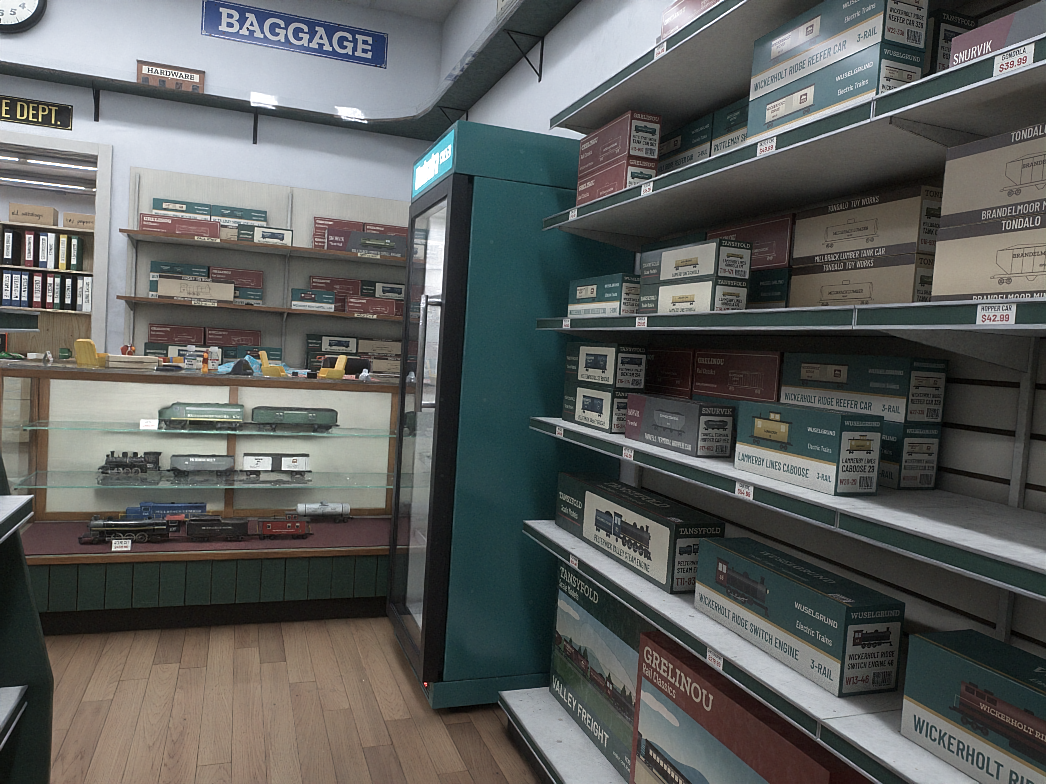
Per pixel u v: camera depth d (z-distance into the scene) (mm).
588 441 1819
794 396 1510
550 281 2298
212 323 4643
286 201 4736
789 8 1348
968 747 950
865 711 1110
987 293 936
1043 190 876
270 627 2896
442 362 2204
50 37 4271
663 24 1704
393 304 4773
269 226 4713
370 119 4656
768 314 1218
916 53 1134
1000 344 1138
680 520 1627
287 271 4755
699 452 1516
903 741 1027
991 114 1009
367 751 2070
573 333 2169
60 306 6545
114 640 2686
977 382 1260
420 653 2287
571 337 2333
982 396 1242
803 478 1224
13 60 4221
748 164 1342
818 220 1467
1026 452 1164
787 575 1291
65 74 4137
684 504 2061
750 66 1622
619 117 1888
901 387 1267
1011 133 917
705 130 1841
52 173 8674
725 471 1348
